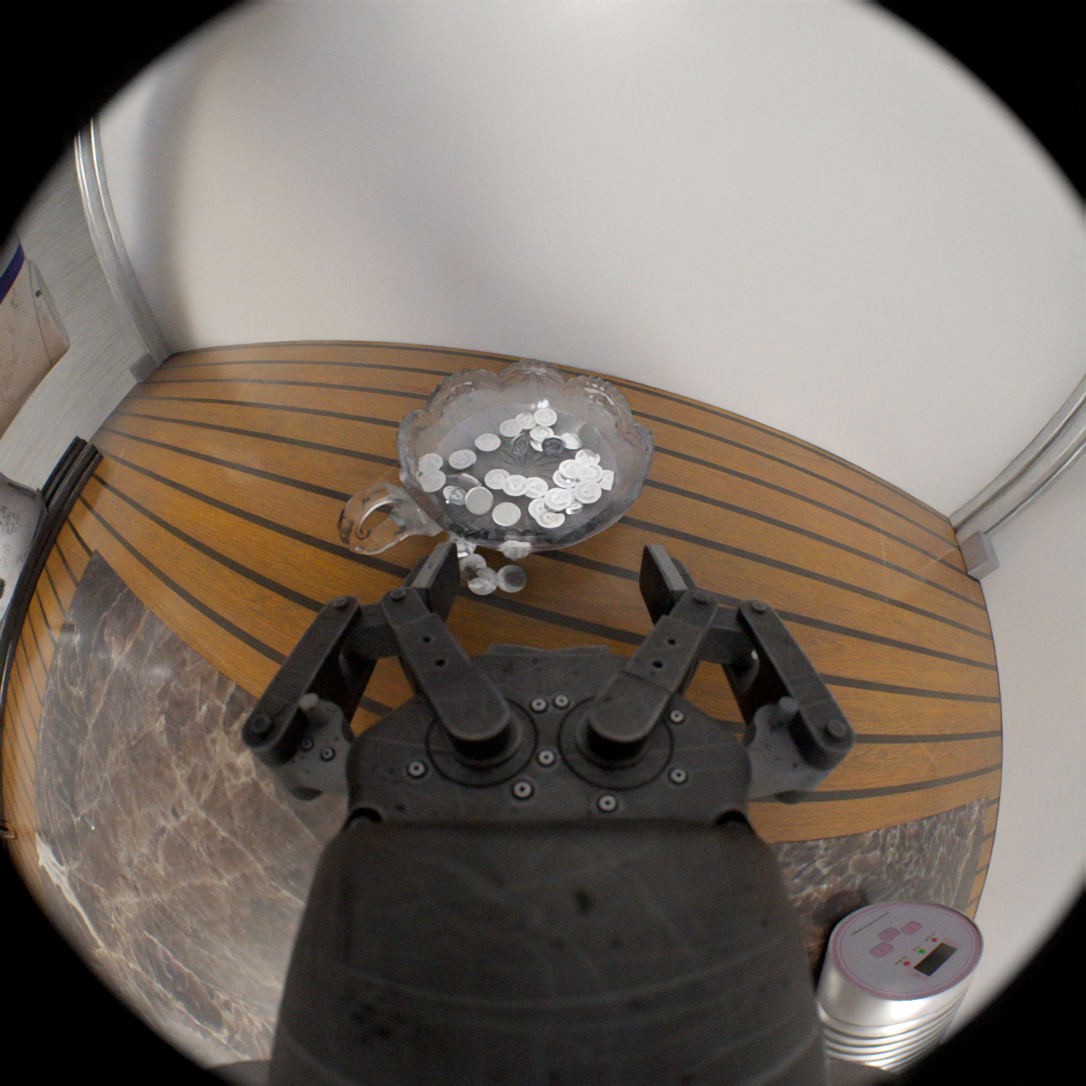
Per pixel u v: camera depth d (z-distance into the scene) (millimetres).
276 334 303
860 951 54
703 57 56
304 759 57
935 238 85
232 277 227
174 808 89
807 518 230
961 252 77
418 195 173
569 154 139
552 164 147
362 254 219
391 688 152
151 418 245
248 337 308
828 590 200
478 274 231
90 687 100
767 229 147
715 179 131
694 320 225
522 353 291
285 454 220
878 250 120
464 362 286
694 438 258
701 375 263
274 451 221
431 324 279
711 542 210
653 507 219
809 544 218
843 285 155
